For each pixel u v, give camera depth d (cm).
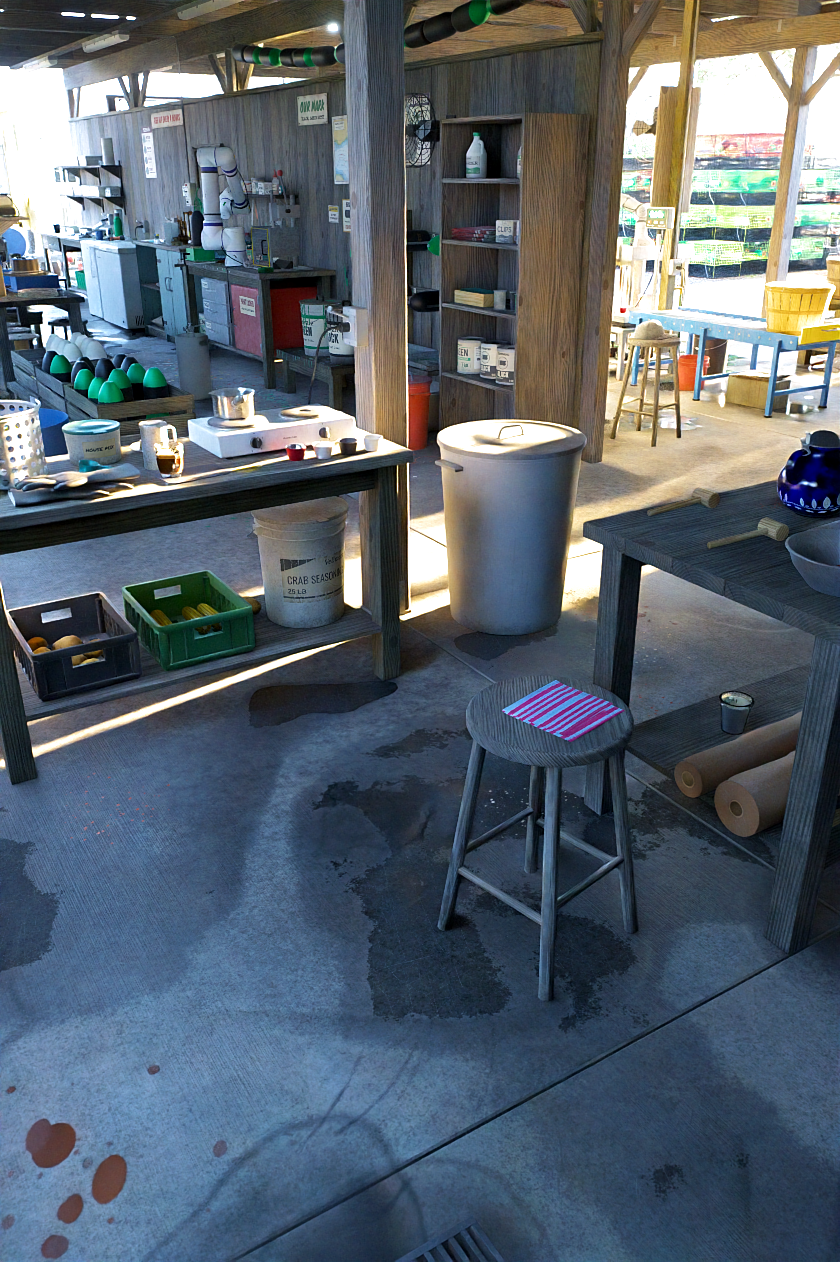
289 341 808.5
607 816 270.4
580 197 536.7
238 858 254.9
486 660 356.6
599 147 526.8
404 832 264.4
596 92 518.0
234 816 271.4
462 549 367.9
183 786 284.8
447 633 377.5
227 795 280.6
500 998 211.3
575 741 196.7
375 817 270.6
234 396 313.1
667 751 262.0
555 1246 162.7
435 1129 182.6
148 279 1059.4
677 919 233.2
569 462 352.8
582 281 557.8
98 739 308.6
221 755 299.8
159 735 310.6
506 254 603.7
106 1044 200.8
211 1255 161.7
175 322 984.7
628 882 223.1
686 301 1307.4
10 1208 169.2
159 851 257.7
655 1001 210.3
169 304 987.9
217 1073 194.2
